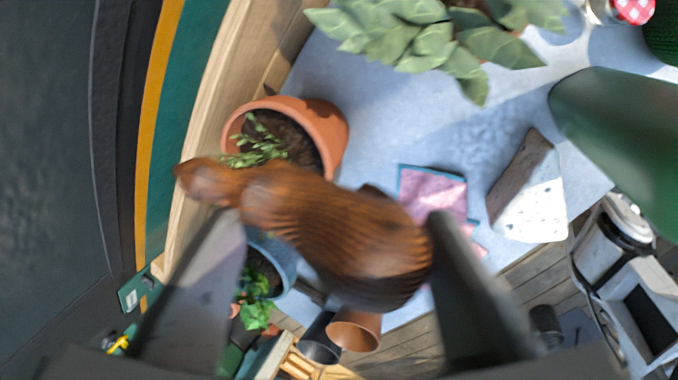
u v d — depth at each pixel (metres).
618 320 0.336
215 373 0.065
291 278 0.353
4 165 0.137
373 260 0.068
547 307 1.206
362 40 0.136
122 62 0.198
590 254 0.441
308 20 0.274
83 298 0.352
